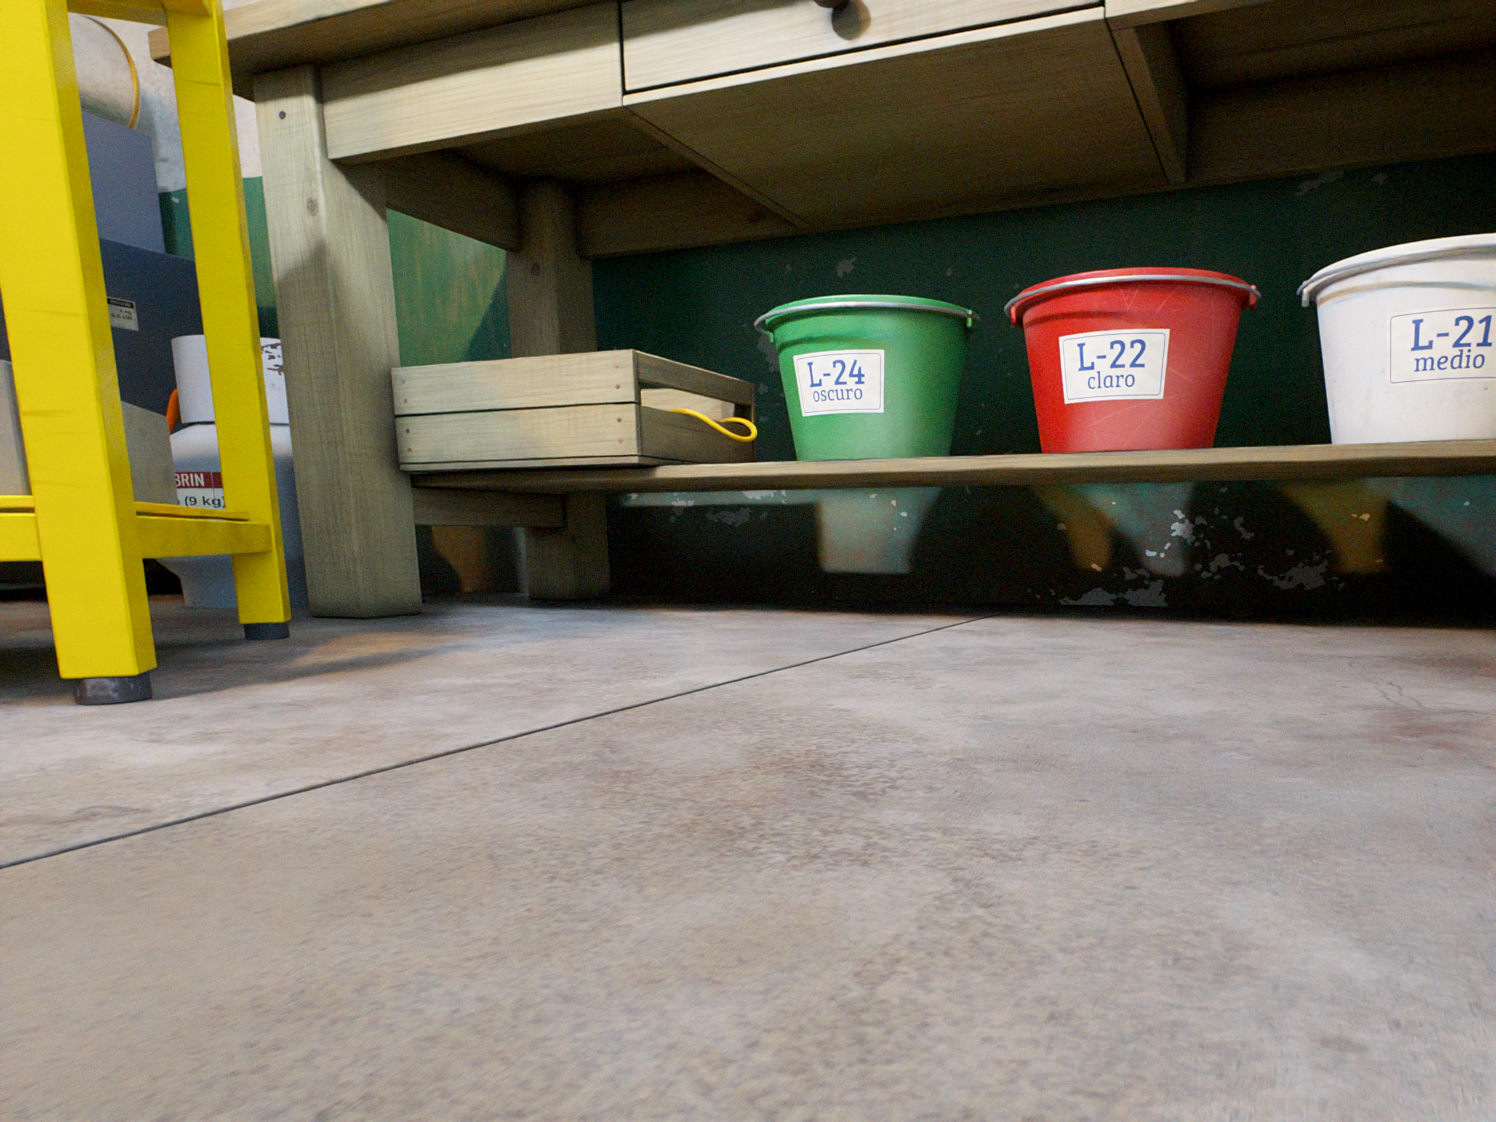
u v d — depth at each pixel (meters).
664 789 0.381
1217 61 1.086
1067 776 0.400
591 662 0.770
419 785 0.388
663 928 0.245
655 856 0.300
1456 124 1.081
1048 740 0.471
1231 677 0.680
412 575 1.245
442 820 0.339
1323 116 1.124
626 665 0.751
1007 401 1.406
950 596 1.482
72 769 0.416
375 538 1.192
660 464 1.125
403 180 1.264
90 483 0.558
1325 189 1.227
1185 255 1.294
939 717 0.531
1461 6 0.974
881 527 1.503
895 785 0.386
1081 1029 0.194
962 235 1.390
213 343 0.893
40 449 0.548
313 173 1.101
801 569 1.561
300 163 1.105
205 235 0.879
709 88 0.937
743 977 0.218
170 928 0.246
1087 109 0.981
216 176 0.875
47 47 0.523
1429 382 0.846
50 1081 0.176
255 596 0.935
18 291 0.534
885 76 0.910
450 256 1.697
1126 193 1.221
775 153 1.091
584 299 1.507
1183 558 1.357
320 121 1.097
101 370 0.560
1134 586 1.386
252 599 0.935
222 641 0.934
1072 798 0.366
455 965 0.224
